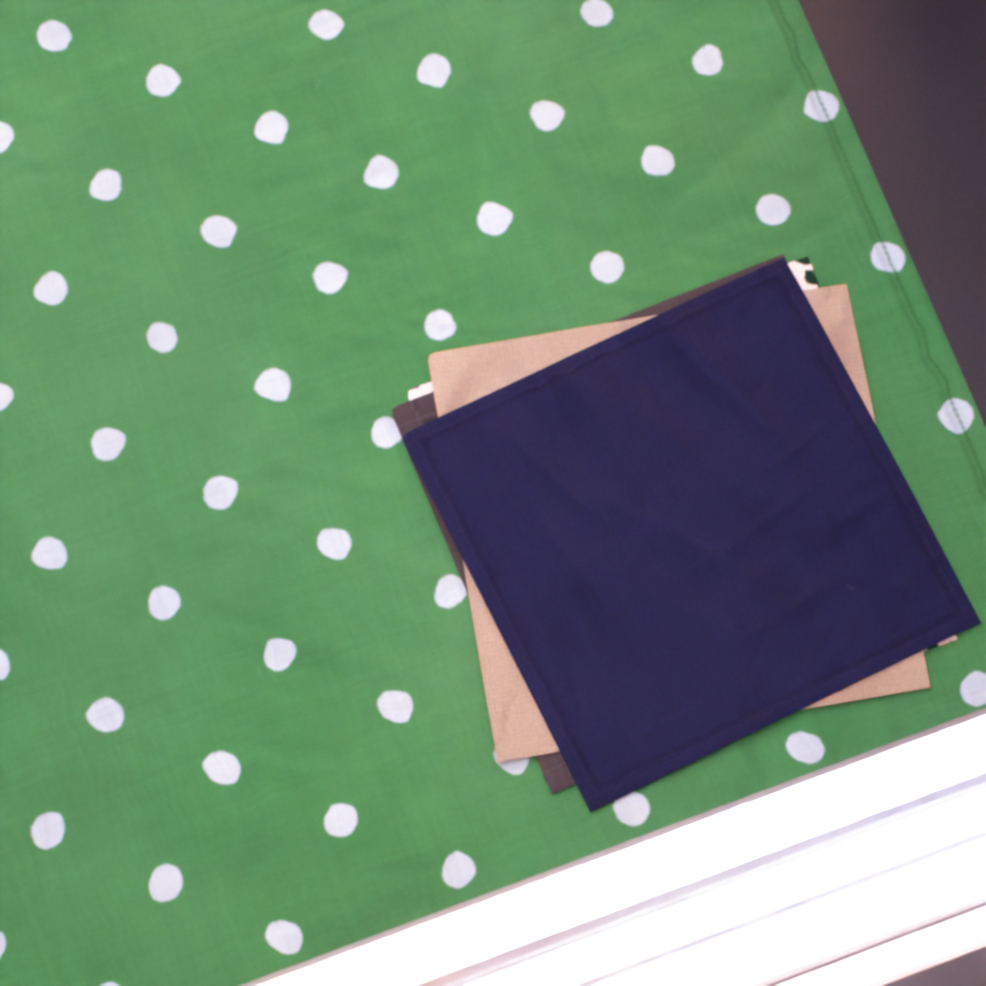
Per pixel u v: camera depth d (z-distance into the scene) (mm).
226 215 1054
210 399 1037
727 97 1065
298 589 1021
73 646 1017
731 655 1013
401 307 1046
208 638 1018
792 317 1041
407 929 391
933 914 391
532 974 396
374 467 1032
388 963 389
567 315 1045
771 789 396
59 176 1057
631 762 1005
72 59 1067
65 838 1001
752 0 1074
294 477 1031
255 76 1066
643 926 398
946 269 1052
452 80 1066
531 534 1023
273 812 1004
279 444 1034
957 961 399
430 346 1043
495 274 1049
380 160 1059
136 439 1034
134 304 1046
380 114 1063
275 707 1012
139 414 1036
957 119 1065
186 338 1043
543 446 1030
